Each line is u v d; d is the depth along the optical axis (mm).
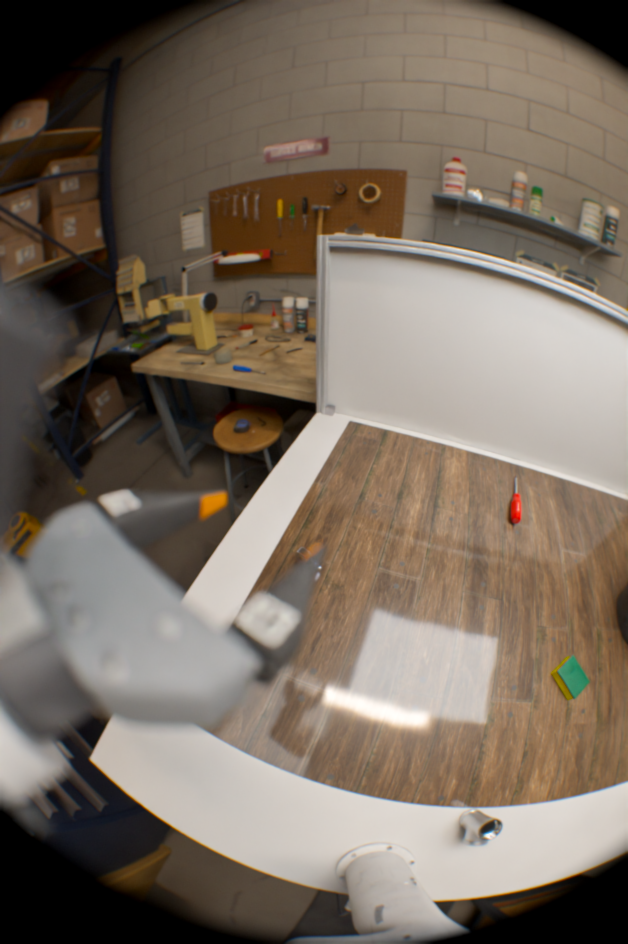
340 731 335
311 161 968
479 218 951
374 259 633
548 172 640
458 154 758
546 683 361
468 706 356
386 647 450
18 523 1005
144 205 1274
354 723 346
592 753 213
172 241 1461
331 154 921
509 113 491
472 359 718
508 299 578
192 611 81
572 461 773
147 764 229
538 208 736
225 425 1359
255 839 164
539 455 813
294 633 96
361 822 206
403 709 363
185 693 56
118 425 2319
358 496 719
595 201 617
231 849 138
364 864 124
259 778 259
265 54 426
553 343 594
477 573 561
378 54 403
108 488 1778
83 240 1183
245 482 1838
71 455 1687
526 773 232
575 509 694
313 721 346
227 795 224
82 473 1825
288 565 570
